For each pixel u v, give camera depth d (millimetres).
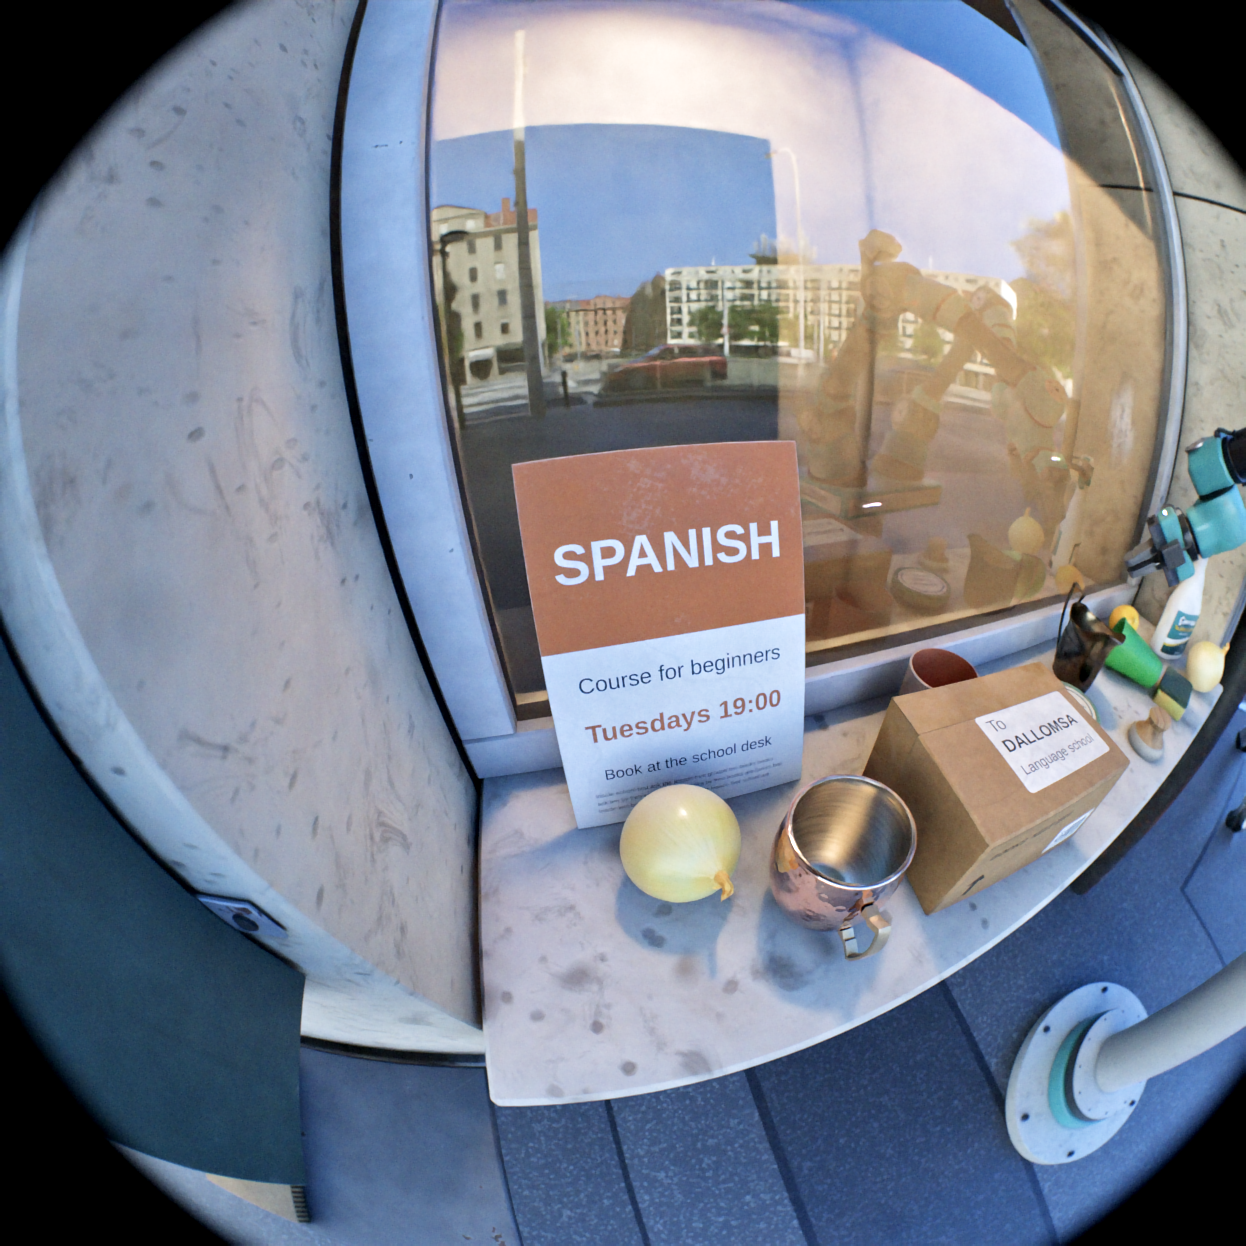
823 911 235
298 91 64
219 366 103
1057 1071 367
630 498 313
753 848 350
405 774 263
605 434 1225
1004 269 849
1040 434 973
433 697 353
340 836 167
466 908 302
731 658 358
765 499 331
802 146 1091
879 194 1182
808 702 461
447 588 313
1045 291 747
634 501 314
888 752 340
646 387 1177
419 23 77
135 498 70
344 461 226
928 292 1209
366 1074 250
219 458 112
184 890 91
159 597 83
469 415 1110
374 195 160
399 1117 217
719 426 1278
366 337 211
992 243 838
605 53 758
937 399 1371
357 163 142
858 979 241
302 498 178
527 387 1108
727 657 357
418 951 201
